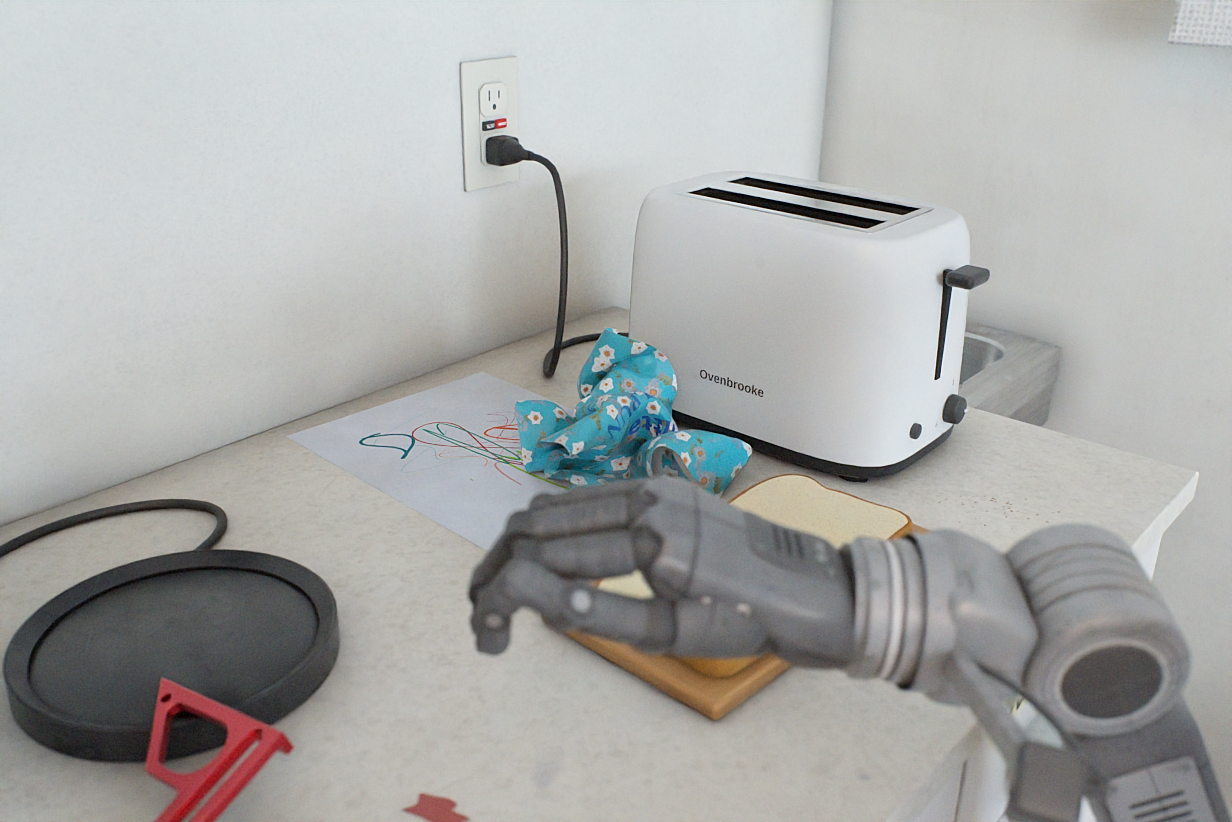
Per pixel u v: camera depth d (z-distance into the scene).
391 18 0.967
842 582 0.471
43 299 0.808
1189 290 1.296
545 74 1.120
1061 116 1.331
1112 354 1.373
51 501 0.852
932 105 1.427
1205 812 0.509
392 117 0.995
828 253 0.854
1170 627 0.455
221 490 0.880
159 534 0.818
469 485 0.893
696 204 0.931
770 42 1.392
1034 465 0.939
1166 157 1.271
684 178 1.334
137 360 0.875
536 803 0.581
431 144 1.036
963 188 1.432
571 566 0.448
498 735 0.627
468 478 0.903
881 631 0.464
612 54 1.185
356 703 0.650
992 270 1.439
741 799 0.585
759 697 0.660
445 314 1.104
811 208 0.928
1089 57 1.293
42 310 0.810
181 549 0.800
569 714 0.644
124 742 0.596
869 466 0.895
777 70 1.419
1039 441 0.982
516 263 1.160
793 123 1.478
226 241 0.905
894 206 0.943
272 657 0.662
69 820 0.565
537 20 1.093
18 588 0.753
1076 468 0.935
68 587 0.754
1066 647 0.459
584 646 0.703
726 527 0.469
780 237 0.877
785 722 0.641
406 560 0.791
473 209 1.096
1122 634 0.455
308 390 1.005
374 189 1.001
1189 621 1.407
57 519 0.836
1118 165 1.306
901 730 0.636
